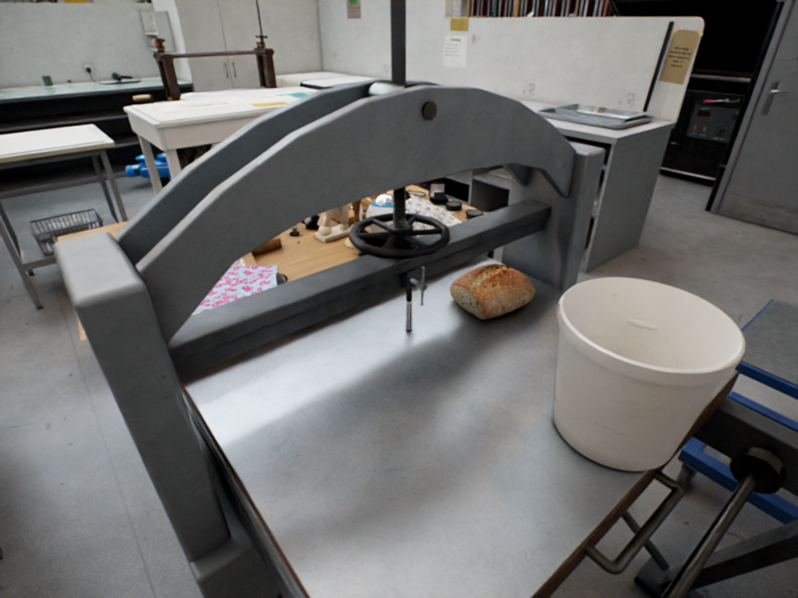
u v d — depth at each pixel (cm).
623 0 493.1
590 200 125.0
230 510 94.6
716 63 531.3
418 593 62.5
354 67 551.4
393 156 81.2
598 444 77.9
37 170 509.5
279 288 90.1
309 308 88.8
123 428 195.8
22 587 140.5
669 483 80.4
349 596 62.2
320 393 96.2
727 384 98.3
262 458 82.0
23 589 140.0
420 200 158.9
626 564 68.5
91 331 57.9
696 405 69.5
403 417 90.3
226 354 82.6
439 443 84.7
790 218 364.0
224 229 67.1
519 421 89.2
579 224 126.5
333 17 550.9
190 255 65.5
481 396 95.1
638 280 86.0
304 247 136.1
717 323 77.1
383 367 103.2
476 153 94.3
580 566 145.4
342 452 83.1
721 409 102.7
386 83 85.0
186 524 80.6
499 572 64.8
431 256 105.1
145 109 281.8
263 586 95.6
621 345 92.2
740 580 141.1
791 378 128.1
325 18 563.9
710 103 441.2
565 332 74.9
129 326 60.5
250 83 555.5
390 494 75.6
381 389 97.1
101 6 507.8
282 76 549.0
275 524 71.2
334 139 72.5
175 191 73.8
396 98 76.7
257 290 113.7
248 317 81.4
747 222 388.6
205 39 506.9
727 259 329.3
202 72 518.3
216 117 262.9
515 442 84.8
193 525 81.8
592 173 119.9
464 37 412.7
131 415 65.8
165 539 153.7
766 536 108.7
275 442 85.1
